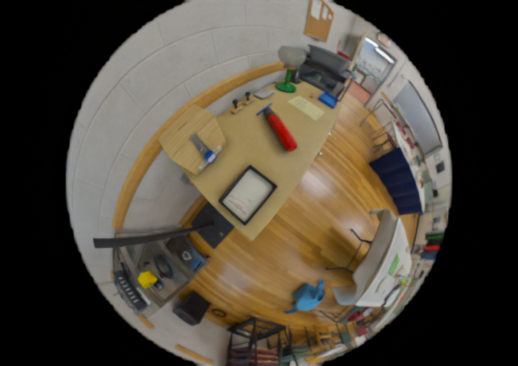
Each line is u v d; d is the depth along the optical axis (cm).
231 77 41.3
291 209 109.8
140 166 30.9
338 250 94.8
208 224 95.1
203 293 78.8
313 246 98.4
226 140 43.8
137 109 17.2
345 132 140.5
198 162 35.3
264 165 40.7
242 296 81.0
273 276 89.9
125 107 11.8
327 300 71.6
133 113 16.5
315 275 87.6
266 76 58.3
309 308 61.3
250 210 36.0
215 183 38.9
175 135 25.4
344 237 98.9
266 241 101.3
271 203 37.1
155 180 45.3
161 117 29.5
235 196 37.2
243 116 47.5
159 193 52.6
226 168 40.4
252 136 44.2
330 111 51.0
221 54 25.7
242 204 36.5
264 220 35.6
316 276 87.0
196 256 82.2
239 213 35.7
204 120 26.4
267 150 42.4
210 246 98.6
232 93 52.1
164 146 24.5
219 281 86.6
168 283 42.8
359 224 101.8
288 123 46.4
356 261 86.8
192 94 34.2
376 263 31.6
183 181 69.1
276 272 91.3
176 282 44.6
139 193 37.2
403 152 52.3
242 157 41.6
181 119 27.2
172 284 43.2
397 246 26.5
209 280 86.1
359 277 35.2
